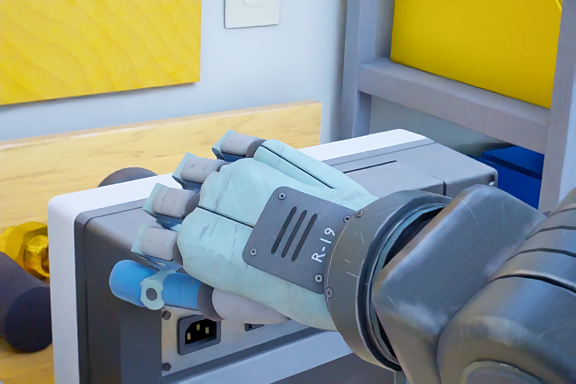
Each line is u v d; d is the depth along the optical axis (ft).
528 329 0.917
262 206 1.348
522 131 3.248
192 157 1.516
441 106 3.530
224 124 3.609
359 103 3.910
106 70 3.391
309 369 2.180
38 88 3.269
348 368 2.261
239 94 3.782
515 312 0.937
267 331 2.220
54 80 3.293
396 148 2.515
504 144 4.704
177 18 3.491
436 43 3.717
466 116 3.440
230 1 3.630
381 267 1.169
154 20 3.442
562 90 3.083
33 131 3.350
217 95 3.728
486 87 3.551
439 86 3.572
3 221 3.222
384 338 1.201
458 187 2.354
